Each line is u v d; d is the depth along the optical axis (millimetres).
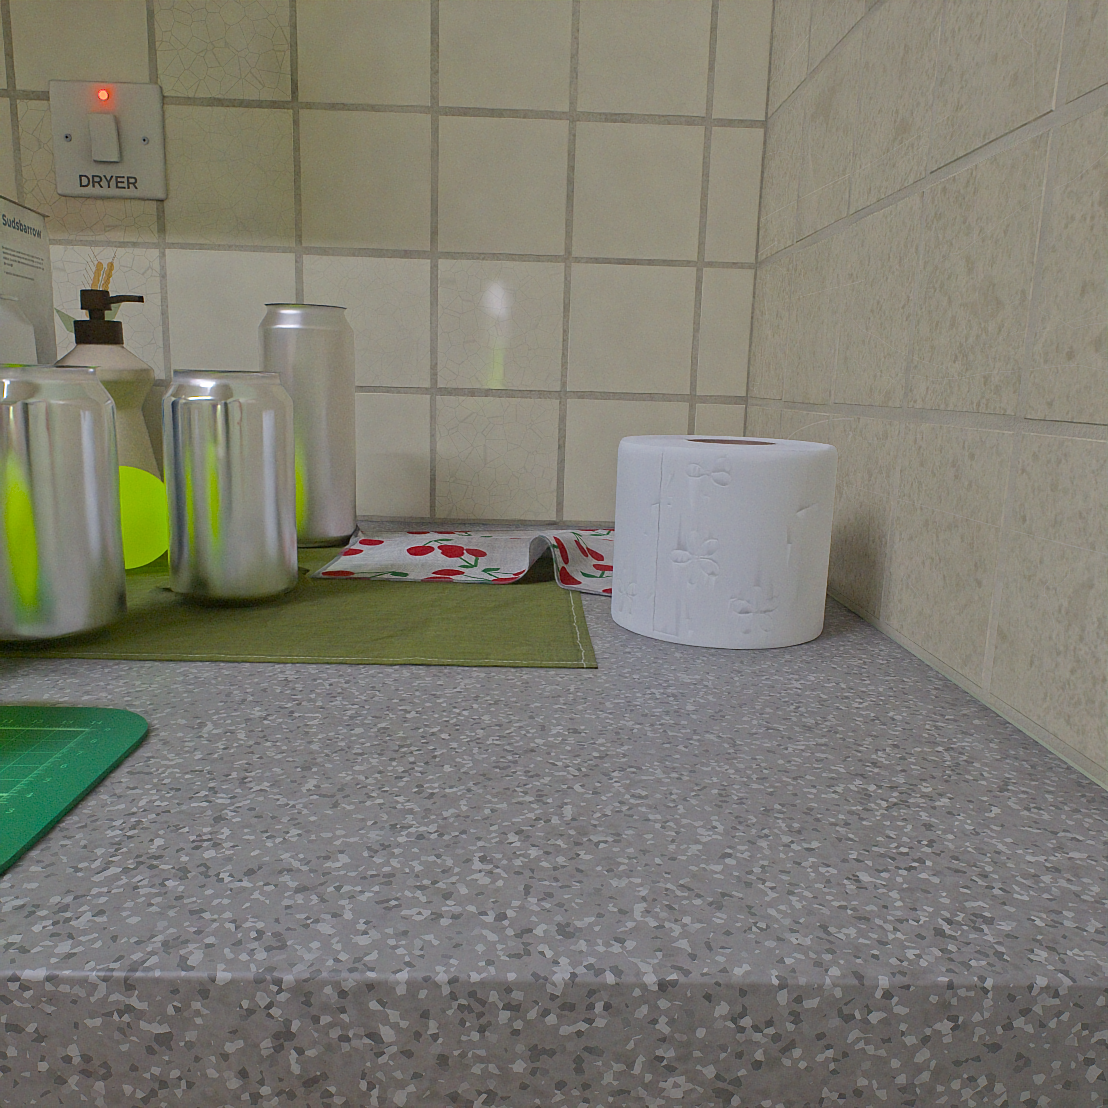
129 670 382
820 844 253
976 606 384
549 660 410
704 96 739
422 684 375
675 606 442
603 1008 195
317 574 564
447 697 361
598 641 445
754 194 755
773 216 717
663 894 226
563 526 796
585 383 780
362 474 790
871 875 238
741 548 429
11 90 725
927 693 383
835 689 385
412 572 579
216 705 345
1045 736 332
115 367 627
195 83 727
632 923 214
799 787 289
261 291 759
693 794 282
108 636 426
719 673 401
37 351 635
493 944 204
